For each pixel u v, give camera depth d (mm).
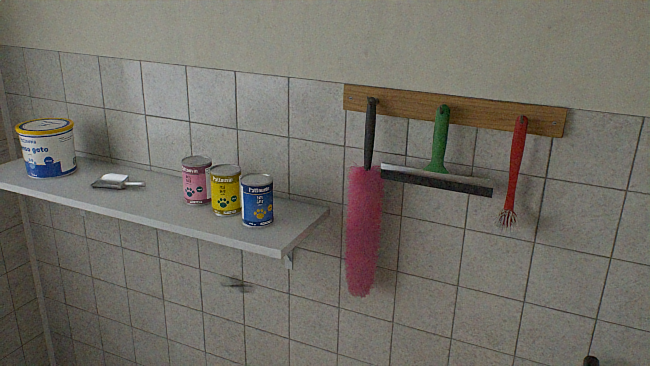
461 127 1219
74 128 1722
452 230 1307
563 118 1111
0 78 1787
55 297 2050
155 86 1536
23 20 1665
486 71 1160
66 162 1577
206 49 1430
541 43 1100
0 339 1960
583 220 1175
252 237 1259
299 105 1368
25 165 1573
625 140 1092
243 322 1689
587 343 1259
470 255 1308
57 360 2180
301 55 1324
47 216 1916
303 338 1609
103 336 2005
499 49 1136
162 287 1793
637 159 1094
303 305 1569
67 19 1592
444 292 1369
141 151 1636
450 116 1205
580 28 1063
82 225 1855
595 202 1153
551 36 1089
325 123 1355
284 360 1669
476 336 1371
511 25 1112
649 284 1161
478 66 1164
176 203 1425
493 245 1276
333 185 1402
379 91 1254
